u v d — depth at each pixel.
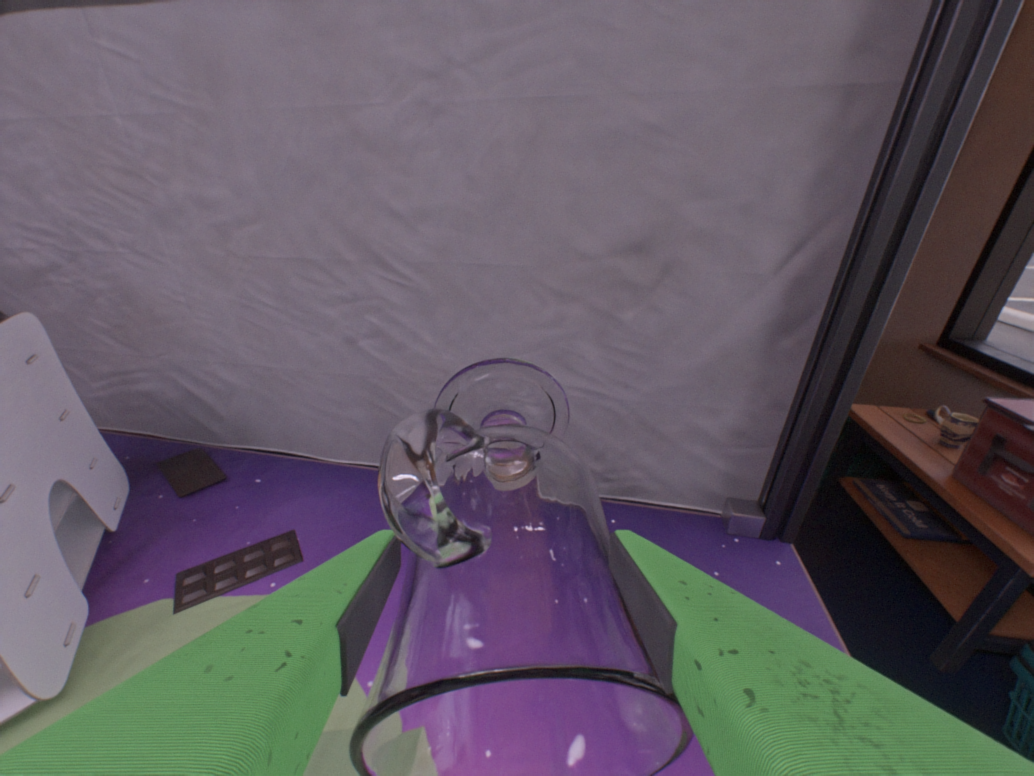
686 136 0.409
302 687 0.055
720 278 0.458
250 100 0.476
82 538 0.522
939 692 1.103
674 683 0.068
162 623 0.441
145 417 0.761
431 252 0.514
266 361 0.645
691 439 0.551
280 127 0.483
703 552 0.527
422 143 0.461
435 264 0.520
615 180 0.436
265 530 0.561
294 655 0.058
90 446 0.554
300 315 0.589
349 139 0.472
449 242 0.504
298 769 0.053
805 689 0.053
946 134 0.336
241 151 0.505
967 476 1.156
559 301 0.504
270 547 0.530
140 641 0.424
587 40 0.390
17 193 0.601
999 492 1.071
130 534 0.555
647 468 0.586
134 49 0.480
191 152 0.521
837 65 0.363
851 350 0.429
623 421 0.560
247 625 0.065
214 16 0.446
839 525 1.650
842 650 0.415
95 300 0.659
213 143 0.510
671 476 0.583
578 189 0.446
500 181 0.461
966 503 1.099
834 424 0.458
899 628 1.263
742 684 0.054
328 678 0.062
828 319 0.435
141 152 0.533
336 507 0.602
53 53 0.498
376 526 0.568
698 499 0.590
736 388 0.508
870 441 1.499
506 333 0.539
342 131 0.470
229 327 0.631
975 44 0.316
